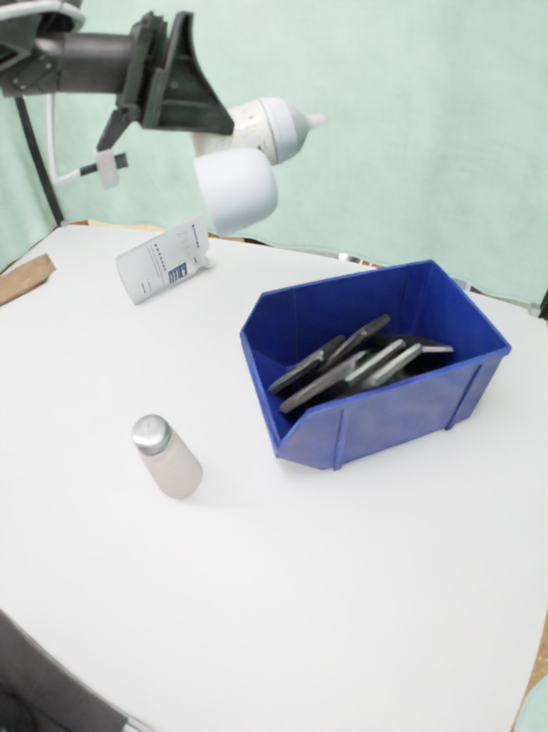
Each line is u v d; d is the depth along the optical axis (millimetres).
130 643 278
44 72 172
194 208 743
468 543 329
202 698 243
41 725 162
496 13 263
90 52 179
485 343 365
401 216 562
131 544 352
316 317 446
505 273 546
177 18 174
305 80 457
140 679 252
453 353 433
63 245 820
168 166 665
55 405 482
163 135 614
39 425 459
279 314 426
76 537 354
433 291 443
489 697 211
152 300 625
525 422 417
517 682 214
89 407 478
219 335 554
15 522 360
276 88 473
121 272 550
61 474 408
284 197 622
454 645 260
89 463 419
